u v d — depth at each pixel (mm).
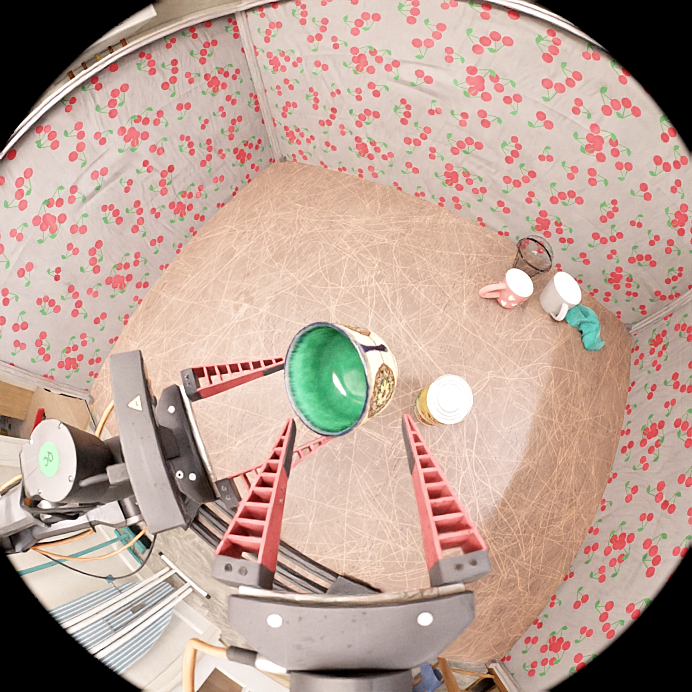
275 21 268
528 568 335
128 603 516
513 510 387
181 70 284
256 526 112
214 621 802
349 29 267
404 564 373
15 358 266
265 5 220
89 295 427
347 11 223
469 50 226
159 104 312
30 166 149
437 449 442
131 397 133
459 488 415
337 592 340
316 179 693
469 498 406
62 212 271
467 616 62
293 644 57
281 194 679
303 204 656
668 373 296
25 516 86
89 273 403
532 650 204
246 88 457
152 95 281
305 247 602
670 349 305
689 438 181
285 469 150
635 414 373
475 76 273
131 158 349
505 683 161
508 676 176
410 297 543
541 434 430
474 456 432
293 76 427
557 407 444
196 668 470
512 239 577
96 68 126
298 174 709
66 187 250
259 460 452
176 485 129
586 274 489
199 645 53
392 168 600
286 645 56
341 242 601
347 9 218
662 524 156
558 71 167
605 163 249
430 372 489
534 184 408
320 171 707
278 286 570
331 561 383
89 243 370
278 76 436
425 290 546
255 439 466
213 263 609
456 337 508
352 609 71
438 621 62
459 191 554
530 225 505
